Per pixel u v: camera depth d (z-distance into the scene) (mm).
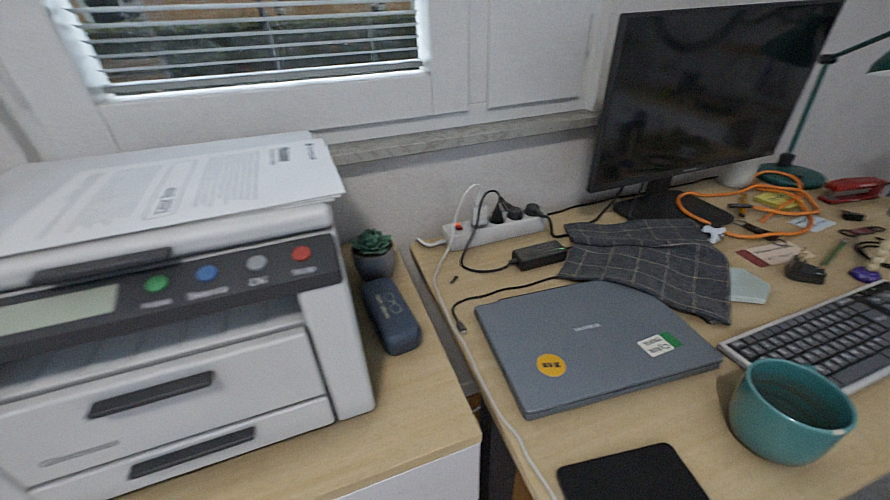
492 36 781
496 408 515
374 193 849
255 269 359
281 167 467
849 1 1041
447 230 837
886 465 445
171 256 355
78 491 396
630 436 481
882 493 663
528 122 876
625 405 517
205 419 408
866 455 455
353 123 774
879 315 614
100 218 370
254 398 416
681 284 712
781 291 697
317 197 398
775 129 895
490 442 808
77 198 409
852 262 762
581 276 729
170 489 438
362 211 862
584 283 698
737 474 441
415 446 469
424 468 479
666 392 531
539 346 577
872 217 902
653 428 489
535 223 878
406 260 974
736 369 560
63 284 337
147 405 374
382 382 548
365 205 857
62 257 326
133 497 433
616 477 433
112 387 352
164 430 397
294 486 436
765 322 635
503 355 565
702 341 575
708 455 459
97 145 651
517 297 672
